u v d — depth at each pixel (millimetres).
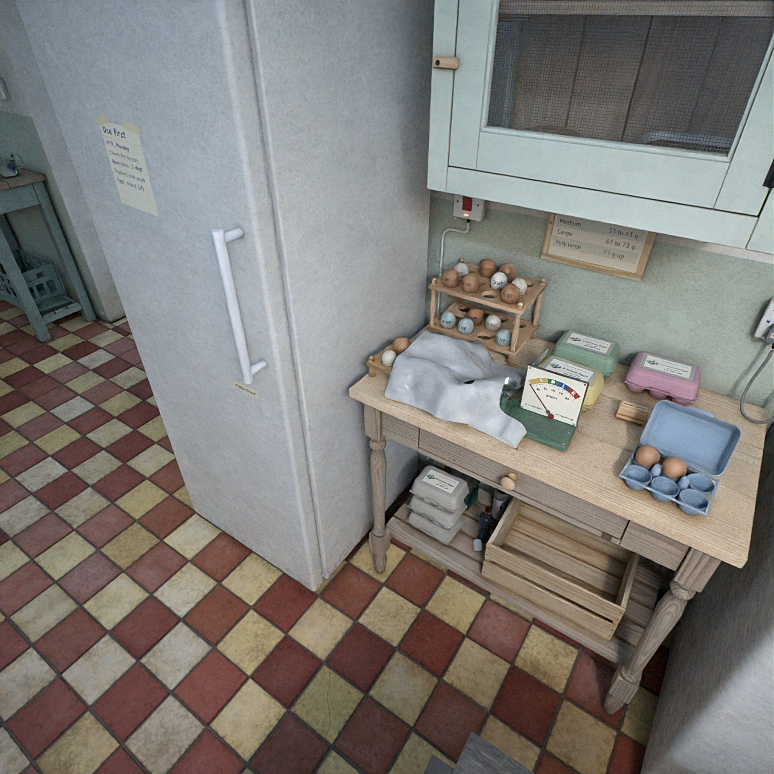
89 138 1100
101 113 1032
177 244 1112
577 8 802
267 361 1141
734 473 1059
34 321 2892
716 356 1244
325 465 1447
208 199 977
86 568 1791
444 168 1013
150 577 1763
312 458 1378
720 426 1035
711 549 925
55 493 2064
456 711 1429
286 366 1153
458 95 927
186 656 1551
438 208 1470
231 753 1351
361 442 1582
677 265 1192
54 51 1018
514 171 939
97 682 1492
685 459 1058
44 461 2207
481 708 1438
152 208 1096
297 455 1312
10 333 3055
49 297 3066
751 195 759
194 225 1043
